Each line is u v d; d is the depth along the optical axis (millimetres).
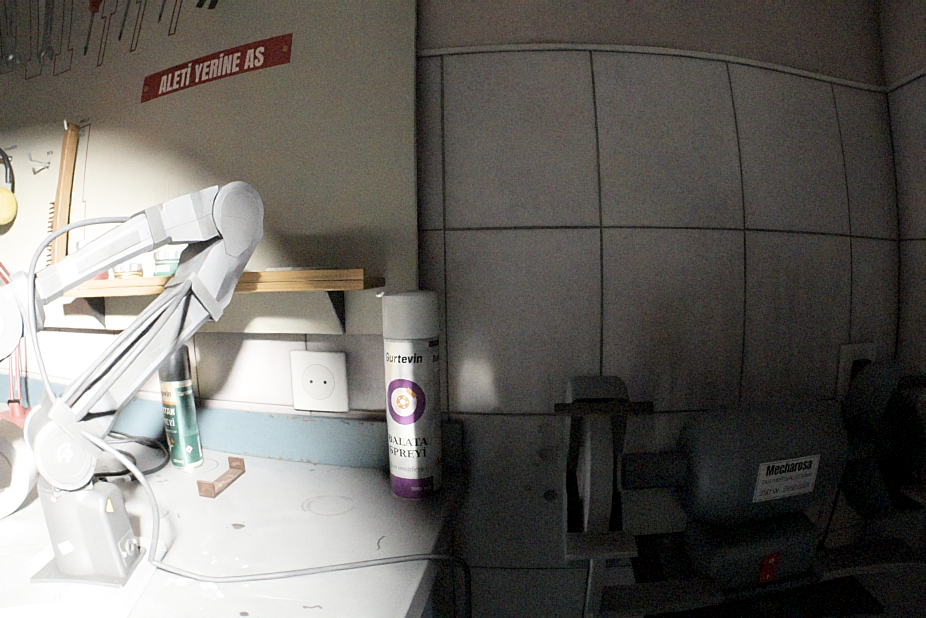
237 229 473
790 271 629
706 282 649
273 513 561
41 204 764
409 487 611
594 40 642
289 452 733
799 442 415
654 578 499
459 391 706
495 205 680
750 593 411
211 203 449
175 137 703
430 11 668
